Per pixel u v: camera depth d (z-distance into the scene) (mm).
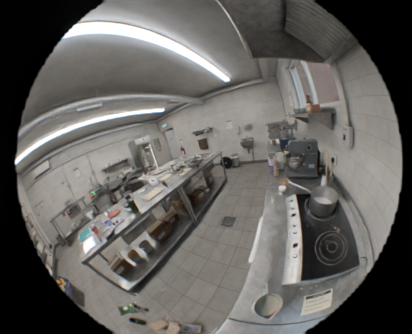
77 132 1807
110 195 3258
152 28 518
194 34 816
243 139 3800
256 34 426
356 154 309
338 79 278
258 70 2180
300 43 312
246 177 3114
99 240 621
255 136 3584
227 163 4008
